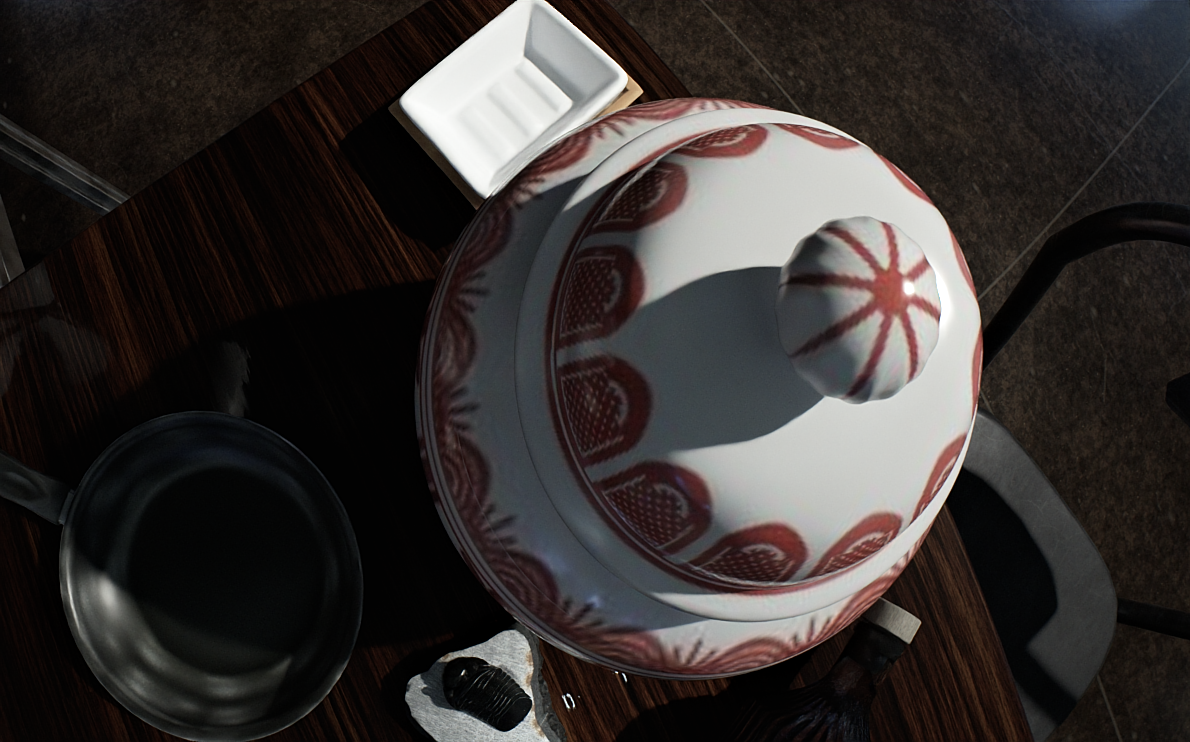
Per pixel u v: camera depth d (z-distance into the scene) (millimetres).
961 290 73
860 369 65
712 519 90
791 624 109
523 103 373
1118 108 577
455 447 171
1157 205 149
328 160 449
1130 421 476
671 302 100
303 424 404
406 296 398
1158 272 484
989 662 163
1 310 547
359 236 423
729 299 94
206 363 447
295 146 464
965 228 768
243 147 483
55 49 1991
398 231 412
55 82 1944
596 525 119
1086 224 203
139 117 1748
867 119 918
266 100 1580
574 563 139
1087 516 491
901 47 897
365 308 408
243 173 477
